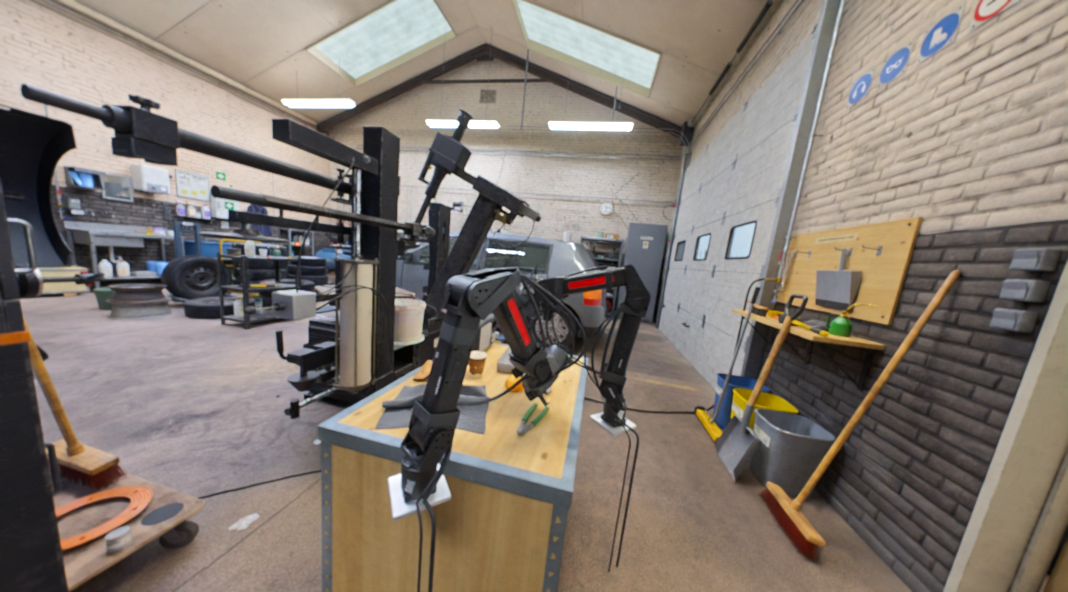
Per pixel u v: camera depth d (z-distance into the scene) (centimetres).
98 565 80.7
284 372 230.5
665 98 491.2
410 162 697.9
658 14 349.8
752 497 150.5
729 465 169.3
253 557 98.9
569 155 620.3
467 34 569.1
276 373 227.5
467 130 659.4
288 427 166.4
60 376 192.6
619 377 74.8
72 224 396.3
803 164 203.8
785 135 223.9
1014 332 93.3
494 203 170.7
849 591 108.6
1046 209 90.0
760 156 257.8
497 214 173.6
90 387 184.1
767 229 231.1
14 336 60.4
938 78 126.1
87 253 412.1
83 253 408.9
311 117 679.3
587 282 75.3
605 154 605.2
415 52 584.2
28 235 62.4
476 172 667.2
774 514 137.2
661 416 224.3
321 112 671.7
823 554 122.6
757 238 244.2
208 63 497.9
